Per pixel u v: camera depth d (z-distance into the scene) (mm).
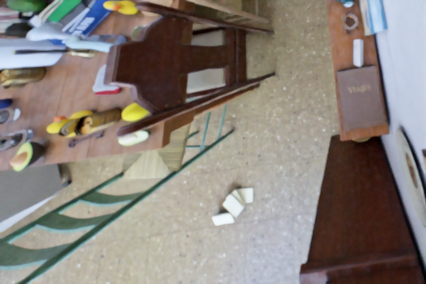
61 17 636
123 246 1124
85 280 1087
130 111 569
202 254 1107
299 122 1280
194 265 1095
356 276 450
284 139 1255
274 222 1140
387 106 717
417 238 501
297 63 1383
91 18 683
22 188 1050
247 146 1249
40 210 1179
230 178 1204
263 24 1465
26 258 518
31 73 638
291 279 1071
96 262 1107
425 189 380
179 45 618
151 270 1093
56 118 558
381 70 752
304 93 1328
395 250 480
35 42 633
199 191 1189
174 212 1163
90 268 1100
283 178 1198
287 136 1260
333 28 780
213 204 1170
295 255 1098
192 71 662
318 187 1182
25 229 589
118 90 638
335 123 1274
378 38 727
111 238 1135
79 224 616
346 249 505
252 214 1153
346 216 604
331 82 1344
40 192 1089
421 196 391
